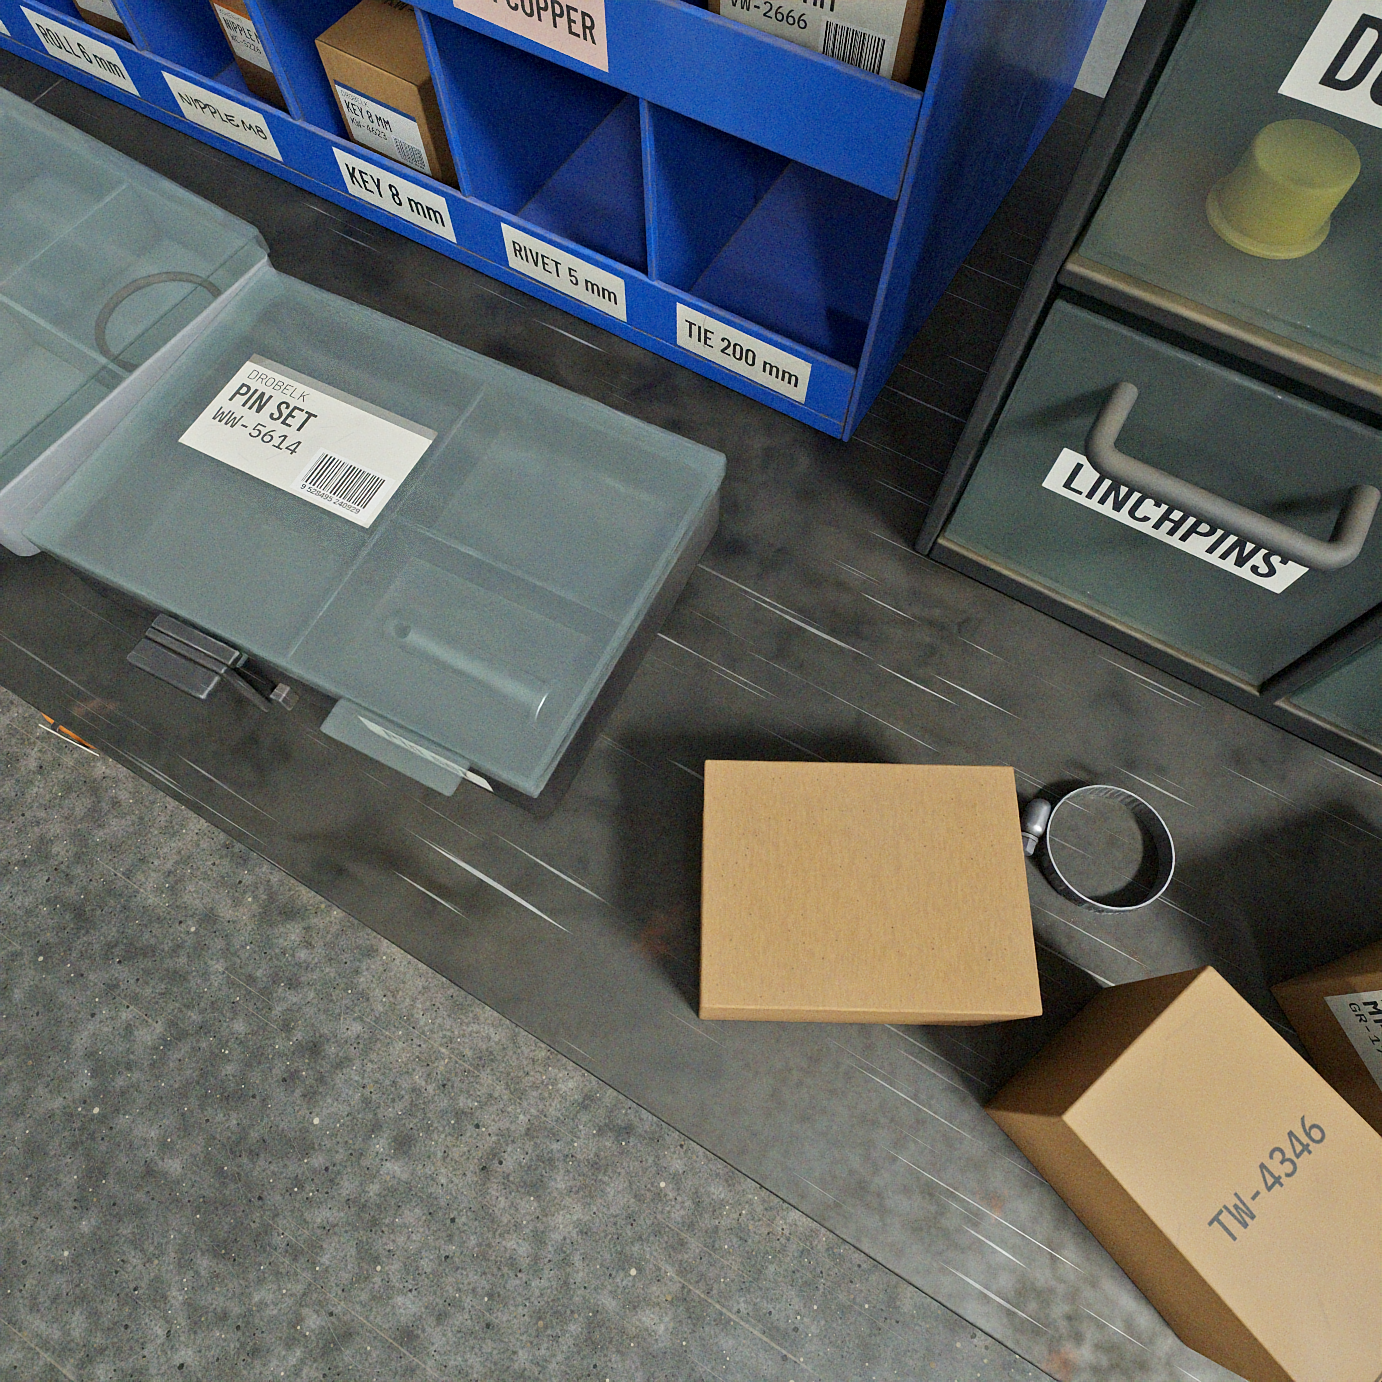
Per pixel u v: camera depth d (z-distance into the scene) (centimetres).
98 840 135.6
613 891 38.3
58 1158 119.6
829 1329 112.3
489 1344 111.7
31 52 57.1
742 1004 29.6
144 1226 116.6
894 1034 36.1
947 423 47.4
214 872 133.8
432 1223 116.7
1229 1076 27.9
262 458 40.1
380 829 39.3
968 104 34.8
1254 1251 26.2
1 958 129.2
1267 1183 26.8
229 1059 124.1
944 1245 33.4
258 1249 115.6
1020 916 30.6
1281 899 38.1
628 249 50.3
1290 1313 25.6
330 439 40.4
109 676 42.0
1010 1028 36.2
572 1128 120.8
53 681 41.9
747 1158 34.5
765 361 44.9
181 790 40.0
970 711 41.3
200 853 134.8
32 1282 114.3
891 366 47.3
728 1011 31.1
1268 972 37.0
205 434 40.6
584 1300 113.5
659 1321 112.6
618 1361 111.1
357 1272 114.6
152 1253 115.5
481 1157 119.5
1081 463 34.4
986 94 36.6
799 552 44.5
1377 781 40.0
